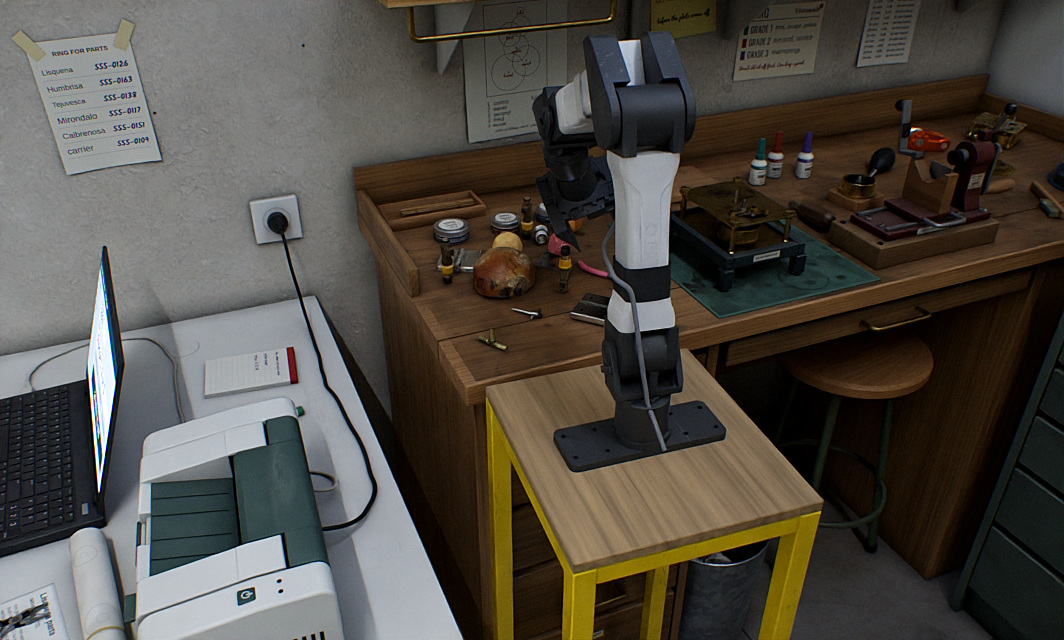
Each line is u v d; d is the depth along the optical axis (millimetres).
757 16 1653
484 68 1596
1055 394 1575
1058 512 1622
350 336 1773
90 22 1317
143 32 1352
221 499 1019
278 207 1565
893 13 1898
